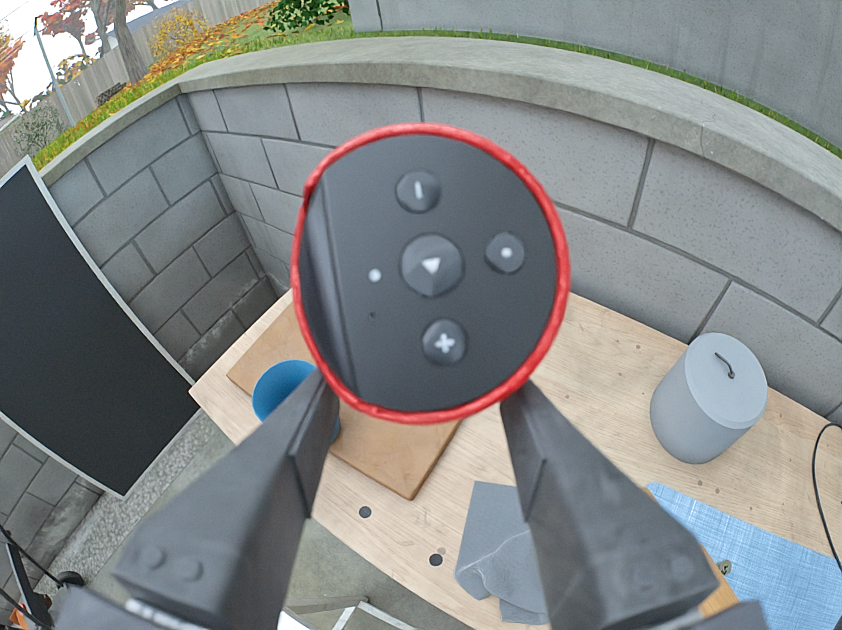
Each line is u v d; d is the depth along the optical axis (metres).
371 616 1.007
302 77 0.713
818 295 0.359
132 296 1.252
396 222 0.087
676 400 0.441
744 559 0.326
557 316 0.084
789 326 0.430
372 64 0.597
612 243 0.603
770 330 0.465
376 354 0.088
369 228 0.087
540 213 0.084
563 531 0.060
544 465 0.076
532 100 0.488
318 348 0.099
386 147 0.087
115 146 0.958
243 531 0.053
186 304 1.499
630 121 0.417
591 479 0.065
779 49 0.598
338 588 1.080
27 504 0.910
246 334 0.726
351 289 0.088
